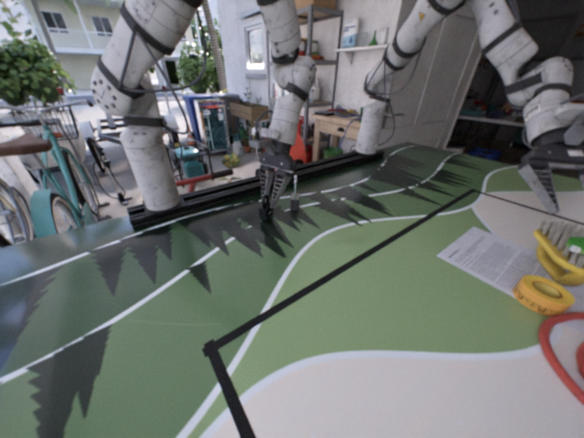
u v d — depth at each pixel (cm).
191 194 73.0
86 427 27.5
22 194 203.3
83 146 303.7
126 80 44.7
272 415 28.4
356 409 28.9
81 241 57.5
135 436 26.8
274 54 51.4
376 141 106.1
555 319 38.3
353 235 59.8
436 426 27.6
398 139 168.8
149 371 32.5
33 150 121.4
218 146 419.5
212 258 52.3
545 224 48.6
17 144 119.4
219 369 32.7
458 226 63.5
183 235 59.6
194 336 36.8
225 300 42.6
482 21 55.1
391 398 29.9
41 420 28.0
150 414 28.5
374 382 31.4
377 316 39.9
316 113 260.1
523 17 417.0
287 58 51.8
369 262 51.3
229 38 440.7
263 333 37.3
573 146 46.3
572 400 29.9
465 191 82.3
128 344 35.8
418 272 48.8
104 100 47.5
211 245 56.2
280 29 45.6
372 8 215.6
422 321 39.2
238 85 468.8
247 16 373.4
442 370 32.7
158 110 55.2
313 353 34.6
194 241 57.5
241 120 506.5
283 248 55.3
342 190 82.8
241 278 47.2
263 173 67.1
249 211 70.1
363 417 28.3
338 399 29.8
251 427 27.4
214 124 403.2
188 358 34.0
